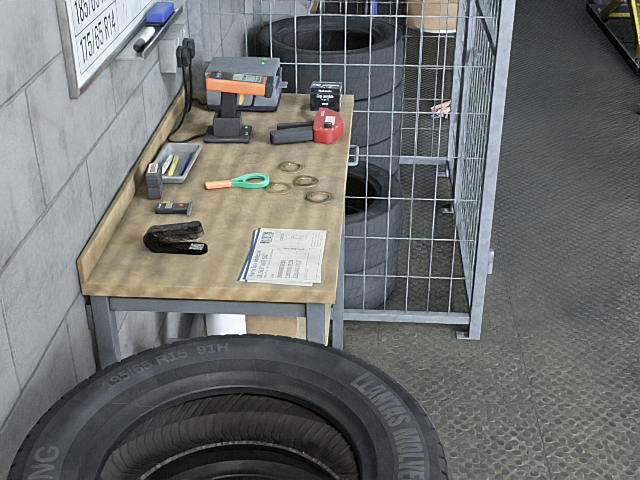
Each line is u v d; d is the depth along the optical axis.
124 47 1.901
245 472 1.525
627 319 3.200
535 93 5.315
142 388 1.397
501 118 2.685
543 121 4.913
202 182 2.092
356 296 3.166
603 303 3.293
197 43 2.633
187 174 2.132
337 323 2.979
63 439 1.279
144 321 2.205
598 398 2.810
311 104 2.495
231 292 1.686
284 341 1.488
